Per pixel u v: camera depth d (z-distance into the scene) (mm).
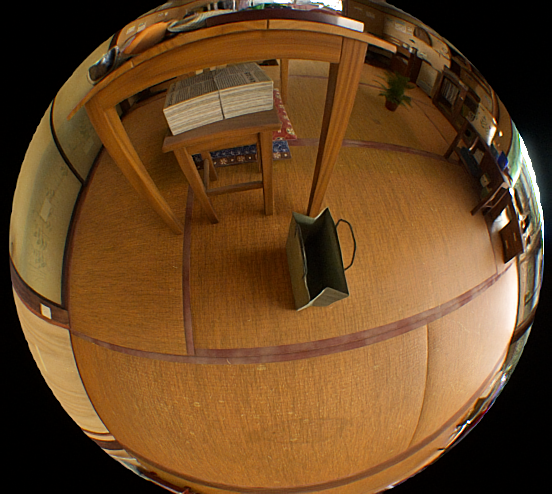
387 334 652
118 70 122
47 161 353
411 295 701
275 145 813
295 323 676
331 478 361
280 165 896
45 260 483
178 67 205
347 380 599
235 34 167
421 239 784
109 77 122
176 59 186
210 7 734
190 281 720
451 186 910
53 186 523
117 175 913
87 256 743
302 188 855
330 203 832
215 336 656
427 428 419
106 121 242
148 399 537
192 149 448
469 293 684
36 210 349
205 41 168
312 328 669
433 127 1142
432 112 1272
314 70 1336
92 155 903
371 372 605
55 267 593
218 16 104
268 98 388
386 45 144
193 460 412
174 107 327
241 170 886
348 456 443
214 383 595
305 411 559
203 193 609
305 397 581
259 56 222
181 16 819
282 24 138
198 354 629
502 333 529
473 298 673
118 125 292
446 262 745
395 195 857
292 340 656
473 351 563
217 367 617
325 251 624
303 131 985
